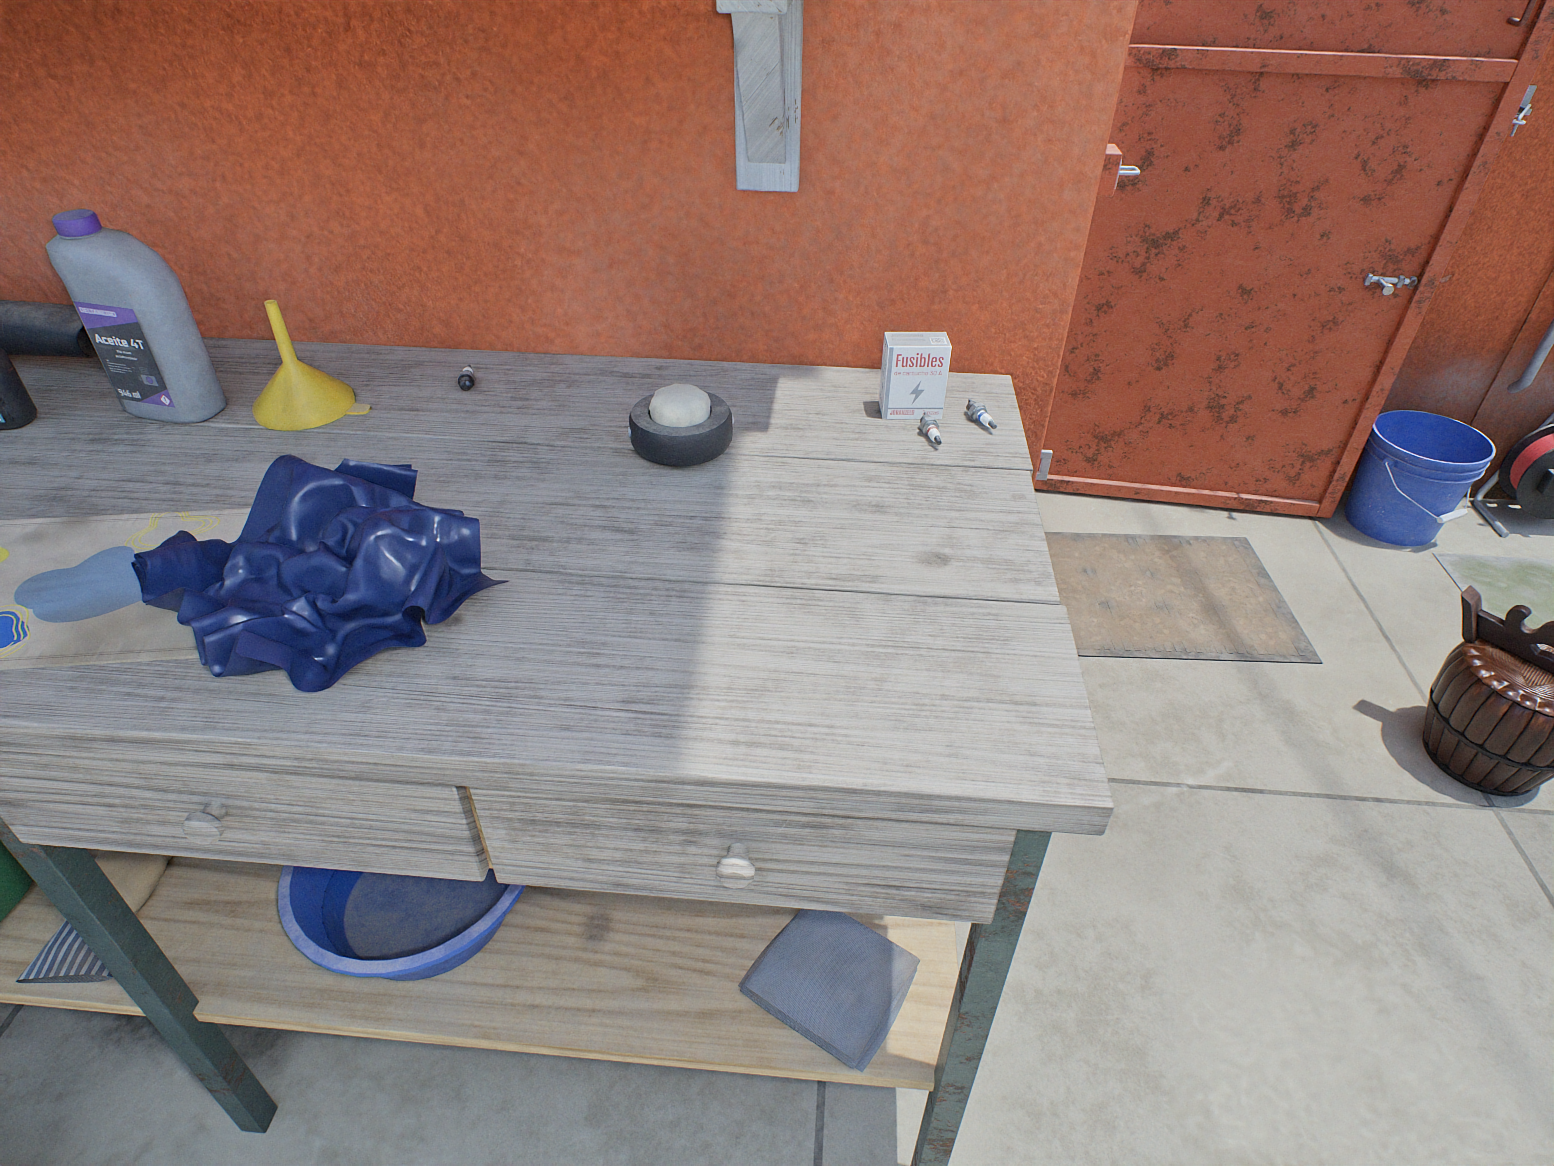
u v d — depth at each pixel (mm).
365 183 1110
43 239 1189
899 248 1102
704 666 763
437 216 1126
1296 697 1932
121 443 1031
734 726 712
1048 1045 1371
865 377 1172
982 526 922
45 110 1090
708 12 969
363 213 1132
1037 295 1122
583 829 764
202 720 712
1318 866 1614
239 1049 1356
